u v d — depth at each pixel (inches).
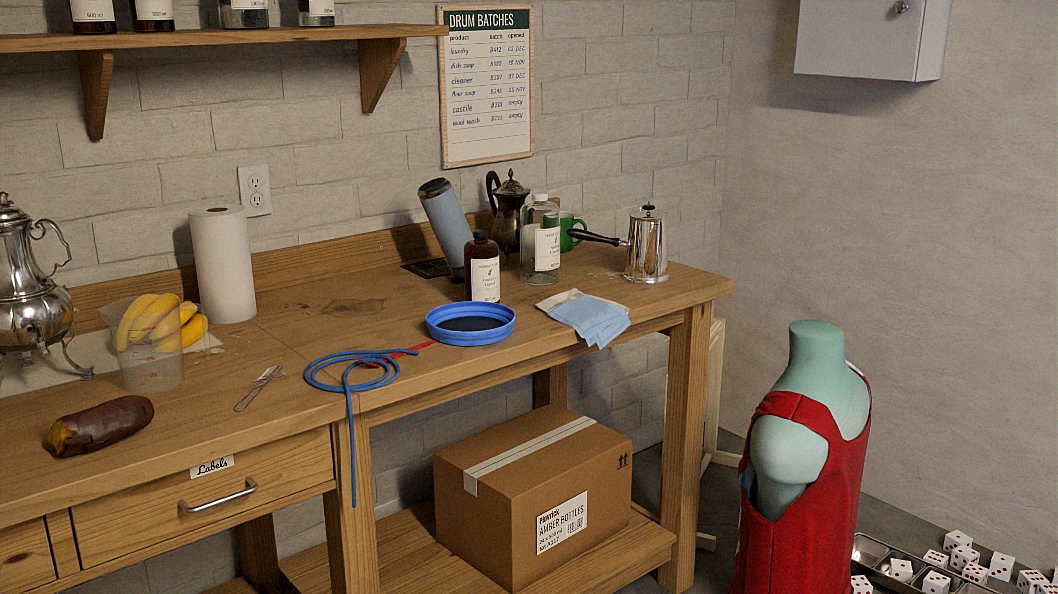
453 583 82.65
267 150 77.10
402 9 81.71
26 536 48.96
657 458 119.41
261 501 57.86
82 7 59.73
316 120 79.09
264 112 75.89
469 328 69.48
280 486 58.48
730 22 110.68
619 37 99.75
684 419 85.53
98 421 51.25
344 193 82.74
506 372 70.03
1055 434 91.02
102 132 66.86
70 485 48.14
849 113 101.54
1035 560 95.47
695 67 108.94
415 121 85.61
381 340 67.82
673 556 91.04
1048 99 84.92
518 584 81.06
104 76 61.65
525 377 103.80
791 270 112.41
